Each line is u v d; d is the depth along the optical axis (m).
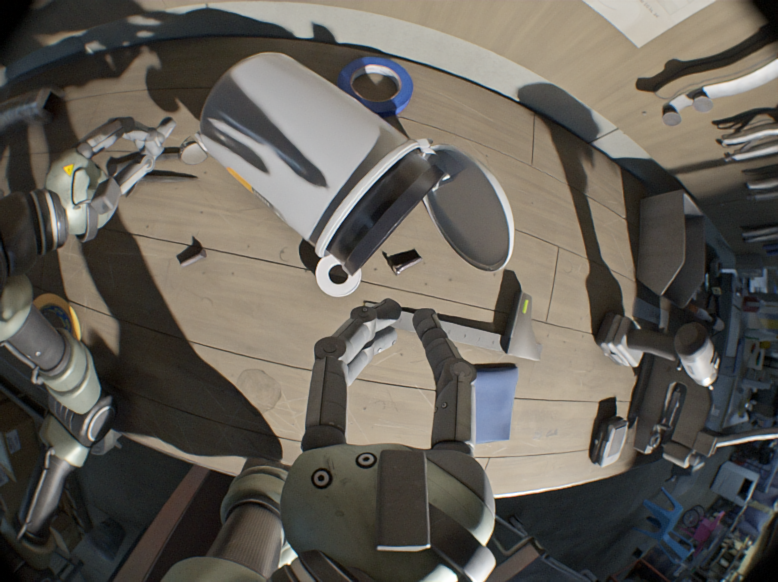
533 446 0.474
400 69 0.374
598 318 0.486
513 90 0.421
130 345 0.338
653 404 0.484
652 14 0.130
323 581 0.059
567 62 0.280
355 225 0.252
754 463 2.335
